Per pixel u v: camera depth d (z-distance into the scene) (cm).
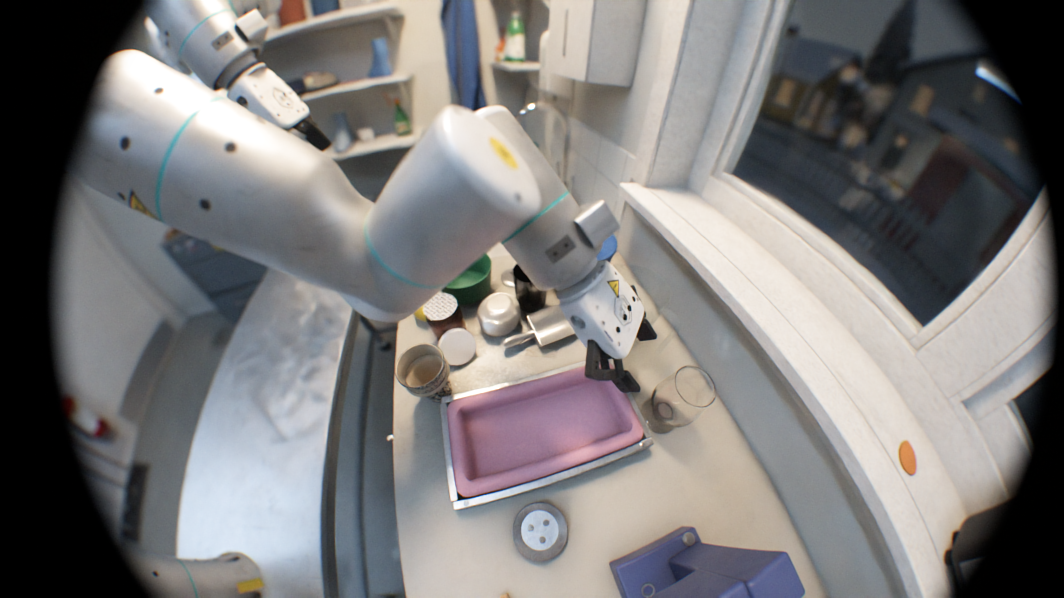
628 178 62.2
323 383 41.8
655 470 37.5
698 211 51.2
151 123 5.4
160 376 100.2
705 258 39.9
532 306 55.2
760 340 31.1
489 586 25.9
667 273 56.7
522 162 20.2
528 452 37.7
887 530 12.9
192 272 91.2
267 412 36.0
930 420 17.5
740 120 42.1
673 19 34.1
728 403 44.6
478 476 34.8
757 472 36.1
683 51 36.1
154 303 105.3
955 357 15.0
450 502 33.1
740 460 37.8
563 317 57.2
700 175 54.4
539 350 52.2
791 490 31.0
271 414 36.0
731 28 33.5
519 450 37.9
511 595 25.3
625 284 33.6
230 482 26.0
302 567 21.6
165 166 7.0
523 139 23.7
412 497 32.9
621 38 43.4
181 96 6.7
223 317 145.9
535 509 33.0
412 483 34.3
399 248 17.7
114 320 65.9
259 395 37.8
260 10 19.7
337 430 39.2
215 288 104.6
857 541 18.7
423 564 26.8
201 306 141.5
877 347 25.9
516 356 51.0
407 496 32.9
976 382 11.9
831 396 23.5
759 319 31.5
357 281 19.2
